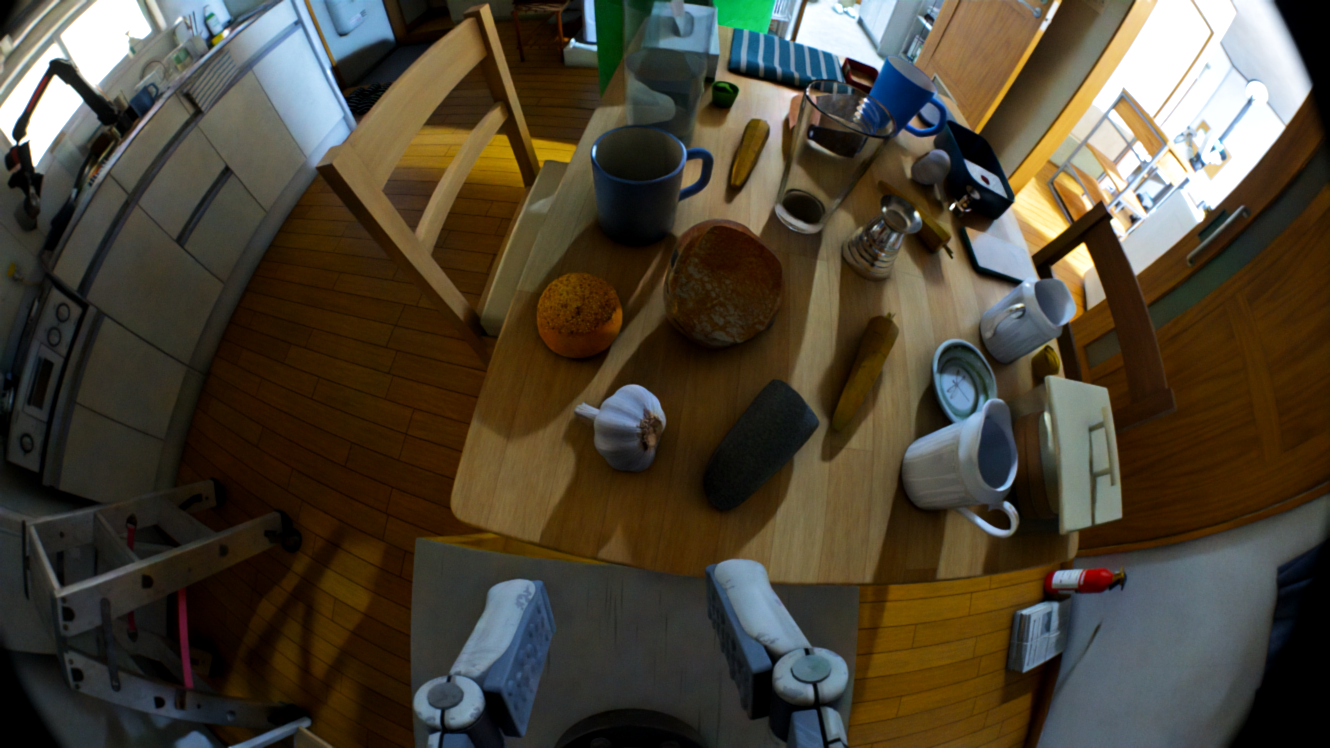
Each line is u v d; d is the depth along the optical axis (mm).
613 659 384
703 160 349
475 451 297
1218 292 314
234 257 1039
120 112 357
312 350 1052
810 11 2419
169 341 766
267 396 972
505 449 299
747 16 891
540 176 760
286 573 750
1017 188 1417
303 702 573
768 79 545
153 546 558
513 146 730
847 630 397
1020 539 265
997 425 239
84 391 381
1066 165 1531
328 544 812
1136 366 313
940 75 1557
